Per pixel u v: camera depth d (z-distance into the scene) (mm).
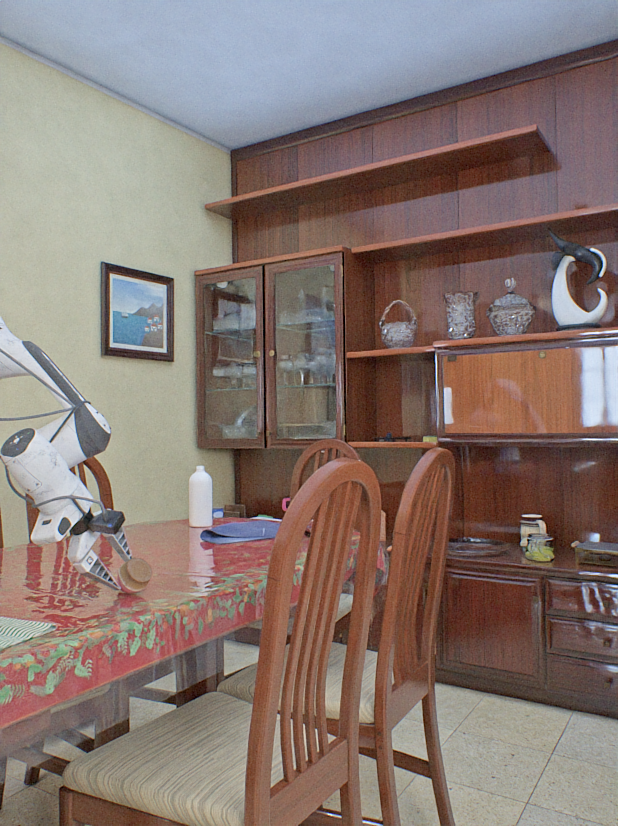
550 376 2623
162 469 3410
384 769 1446
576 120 2897
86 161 3068
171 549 1809
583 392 2558
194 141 3651
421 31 2742
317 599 1152
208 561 1645
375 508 1244
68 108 2994
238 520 2319
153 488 3358
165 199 3466
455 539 3034
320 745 1224
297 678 1163
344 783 1271
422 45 2844
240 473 3845
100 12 2588
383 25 2697
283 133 3686
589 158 2868
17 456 1162
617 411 2495
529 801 1919
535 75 2978
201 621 1272
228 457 3825
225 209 3685
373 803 1920
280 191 3412
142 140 3346
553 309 2727
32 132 2845
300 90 3214
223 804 1097
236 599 1362
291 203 3600
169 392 3461
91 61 2935
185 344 3563
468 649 2693
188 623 1243
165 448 3430
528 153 2969
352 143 3477
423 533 1587
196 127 3598
